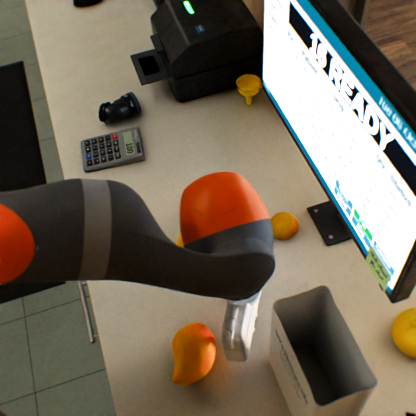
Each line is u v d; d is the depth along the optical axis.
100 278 0.696
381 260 0.801
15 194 0.627
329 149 0.867
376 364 0.932
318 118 0.873
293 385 0.804
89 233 0.651
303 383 0.732
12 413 1.842
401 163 0.659
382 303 0.998
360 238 0.853
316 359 0.946
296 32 0.854
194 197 0.736
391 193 0.708
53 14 1.640
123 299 1.046
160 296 1.043
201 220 0.722
